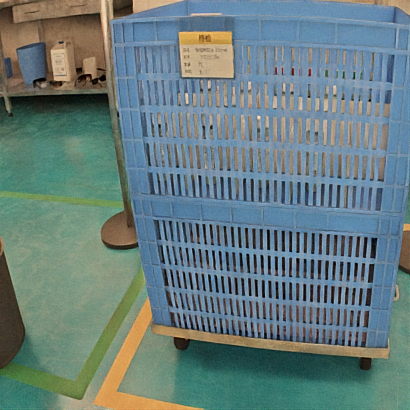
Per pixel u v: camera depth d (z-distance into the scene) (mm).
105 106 2920
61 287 1258
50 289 1242
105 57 1288
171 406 951
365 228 857
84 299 1226
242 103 1044
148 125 785
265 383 1042
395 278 903
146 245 902
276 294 981
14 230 1503
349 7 1066
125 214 1538
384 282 903
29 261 1349
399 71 725
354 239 867
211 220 866
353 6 1064
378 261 883
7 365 956
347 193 899
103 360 1038
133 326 1158
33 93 2660
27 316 1124
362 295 925
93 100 3057
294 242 877
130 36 714
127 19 696
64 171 1983
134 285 1310
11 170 1970
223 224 863
